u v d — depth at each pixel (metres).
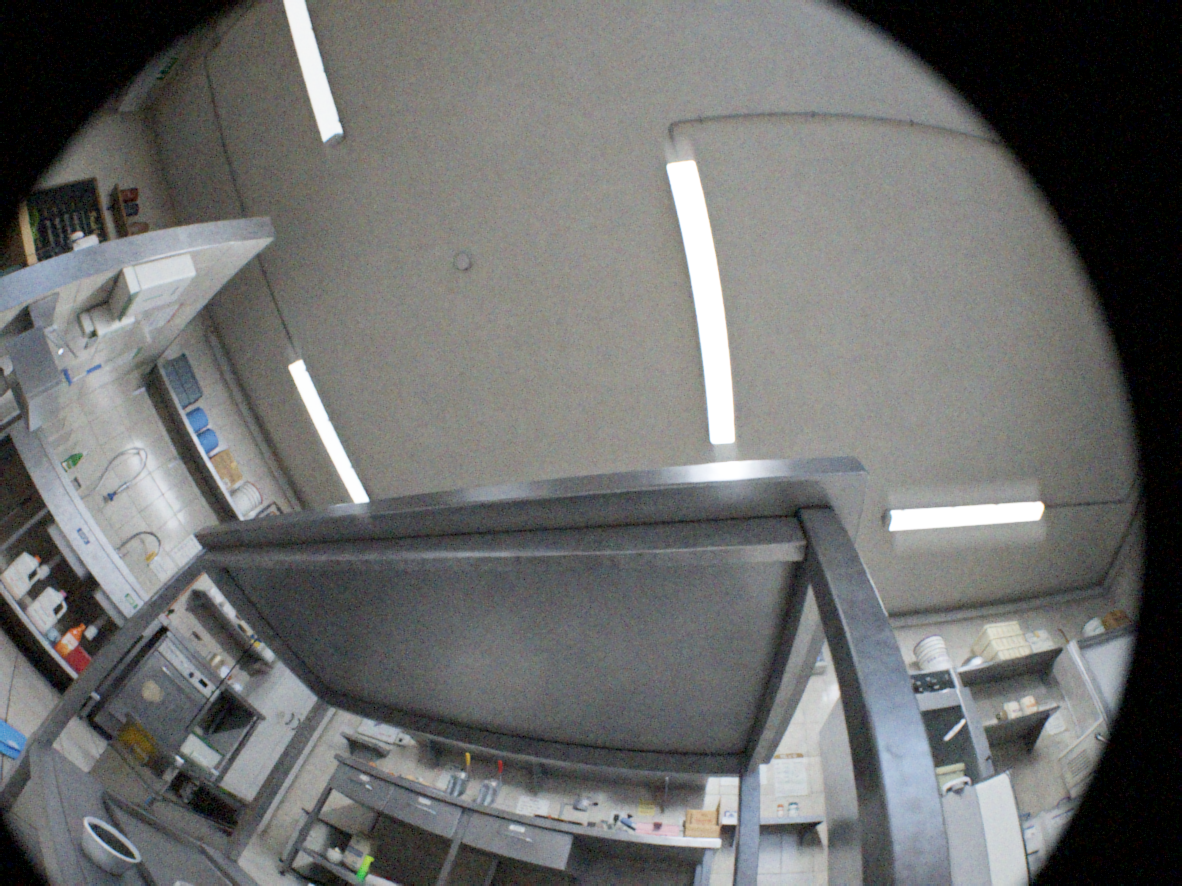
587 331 1.983
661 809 1.992
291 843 1.871
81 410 1.553
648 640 0.508
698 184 1.303
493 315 2.057
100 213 1.235
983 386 1.301
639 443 2.302
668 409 2.122
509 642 0.599
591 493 0.396
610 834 1.437
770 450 2.065
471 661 0.671
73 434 1.515
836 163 1.029
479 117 1.346
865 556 2.234
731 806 1.859
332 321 2.306
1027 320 0.939
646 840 1.369
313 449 3.094
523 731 0.811
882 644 0.196
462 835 1.605
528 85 1.190
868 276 1.309
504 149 1.448
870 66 0.586
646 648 0.519
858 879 0.956
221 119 1.341
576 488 0.407
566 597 0.499
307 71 1.109
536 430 2.445
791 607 0.395
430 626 0.638
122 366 1.665
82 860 0.165
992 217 0.752
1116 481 0.906
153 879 0.250
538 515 0.432
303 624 0.824
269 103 1.295
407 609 0.627
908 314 1.321
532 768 2.399
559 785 2.314
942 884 0.074
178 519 2.371
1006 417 1.306
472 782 2.466
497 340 2.147
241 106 1.287
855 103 0.773
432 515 0.477
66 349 0.902
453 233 1.799
